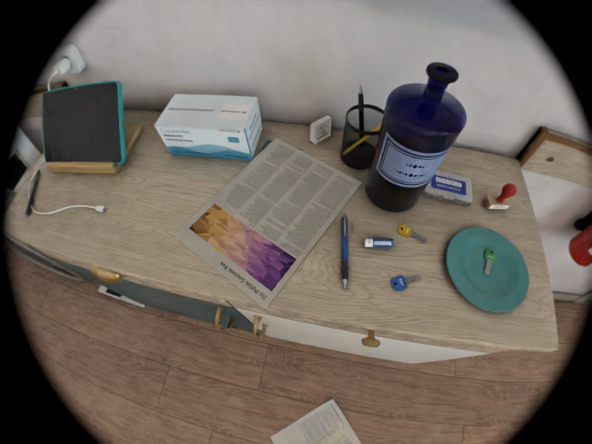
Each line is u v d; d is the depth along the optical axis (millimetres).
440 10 365
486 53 400
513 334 366
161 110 665
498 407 964
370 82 501
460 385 1025
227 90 580
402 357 812
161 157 563
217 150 538
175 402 1011
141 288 657
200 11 435
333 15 409
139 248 451
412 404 999
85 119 508
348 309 395
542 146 503
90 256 444
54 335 1128
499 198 464
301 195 504
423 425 956
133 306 1217
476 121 517
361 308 396
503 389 1000
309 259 437
